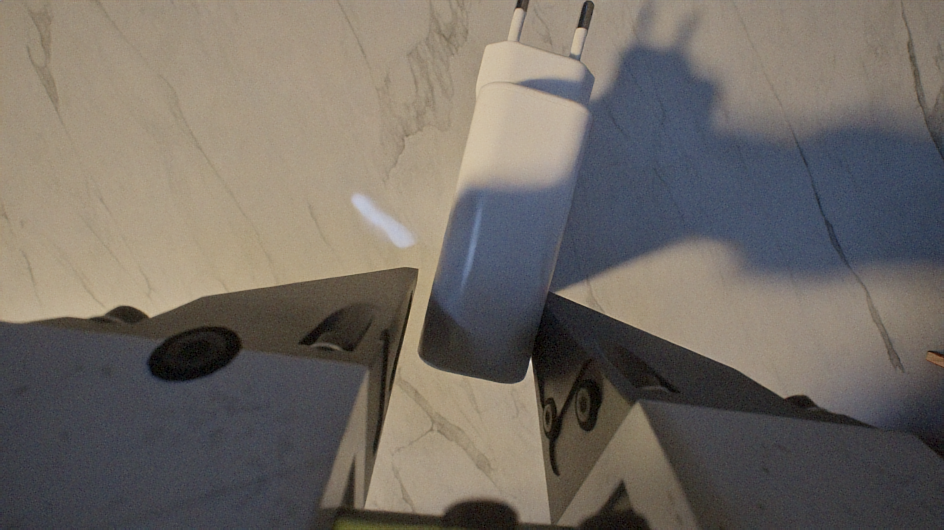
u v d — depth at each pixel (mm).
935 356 174
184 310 51
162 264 148
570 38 151
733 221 164
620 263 162
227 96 144
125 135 142
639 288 163
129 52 140
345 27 145
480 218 82
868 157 166
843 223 168
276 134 146
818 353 173
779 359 172
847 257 169
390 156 150
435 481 165
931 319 176
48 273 145
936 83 165
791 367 172
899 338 175
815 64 160
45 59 138
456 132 151
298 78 145
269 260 151
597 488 51
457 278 83
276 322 52
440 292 85
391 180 151
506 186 81
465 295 83
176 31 140
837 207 167
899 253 171
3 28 136
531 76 93
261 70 144
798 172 164
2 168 140
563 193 83
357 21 145
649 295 164
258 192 148
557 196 83
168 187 145
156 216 146
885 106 164
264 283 151
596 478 52
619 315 164
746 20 156
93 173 143
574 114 81
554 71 93
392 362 70
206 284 150
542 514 170
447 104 150
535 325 87
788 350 172
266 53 143
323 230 151
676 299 165
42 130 140
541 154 81
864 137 165
